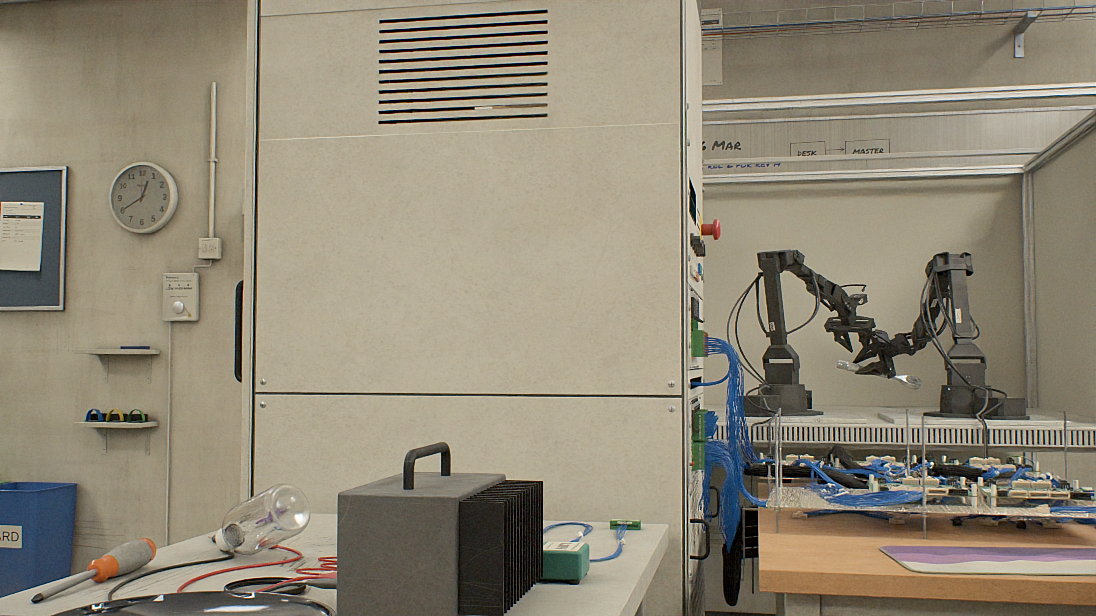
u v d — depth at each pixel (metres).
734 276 3.977
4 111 4.776
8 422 4.699
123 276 4.625
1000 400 2.706
